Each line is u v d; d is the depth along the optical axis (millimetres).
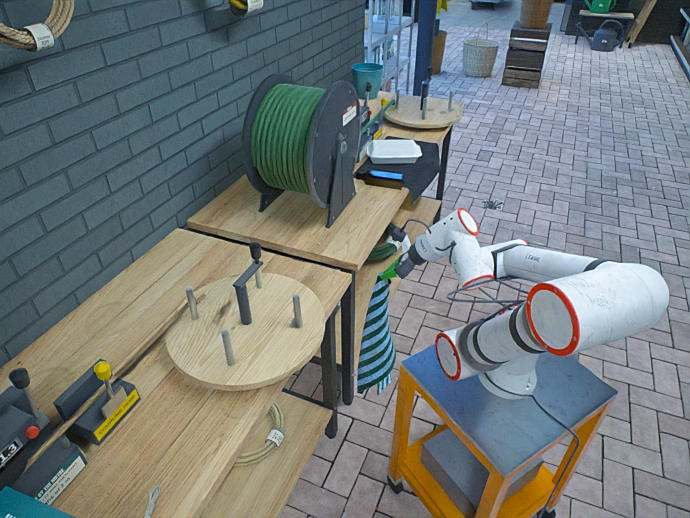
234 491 1523
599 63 6172
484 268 1100
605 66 6040
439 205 2938
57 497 913
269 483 1544
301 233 1630
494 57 5548
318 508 1675
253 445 1653
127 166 1400
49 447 924
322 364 1635
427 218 2812
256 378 1077
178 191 1634
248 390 1111
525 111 4762
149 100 1418
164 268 1481
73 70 1168
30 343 1235
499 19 8405
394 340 2311
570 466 1423
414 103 2504
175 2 1420
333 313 1504
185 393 1105
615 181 3582
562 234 3023
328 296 1372
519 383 1196
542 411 1187
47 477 876
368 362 1460
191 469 957
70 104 1183
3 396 859
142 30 1333
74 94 1187
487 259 1112
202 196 1763
